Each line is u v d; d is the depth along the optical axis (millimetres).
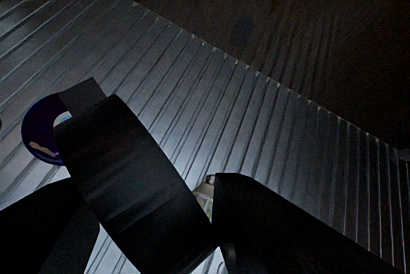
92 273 341
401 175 620
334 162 575
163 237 65
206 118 501
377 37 436
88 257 77
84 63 465
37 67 431
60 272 55
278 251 55
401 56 448
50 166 371
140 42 531
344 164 572
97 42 506
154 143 68
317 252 56
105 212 60
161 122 464
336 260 54
